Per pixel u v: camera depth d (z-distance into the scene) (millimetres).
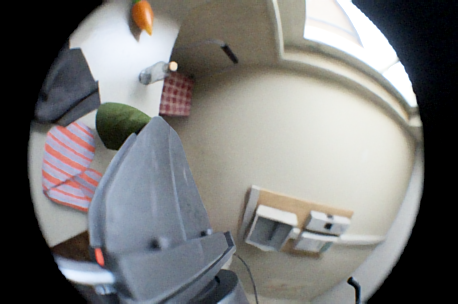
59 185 54
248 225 737
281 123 577
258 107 609
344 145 443
